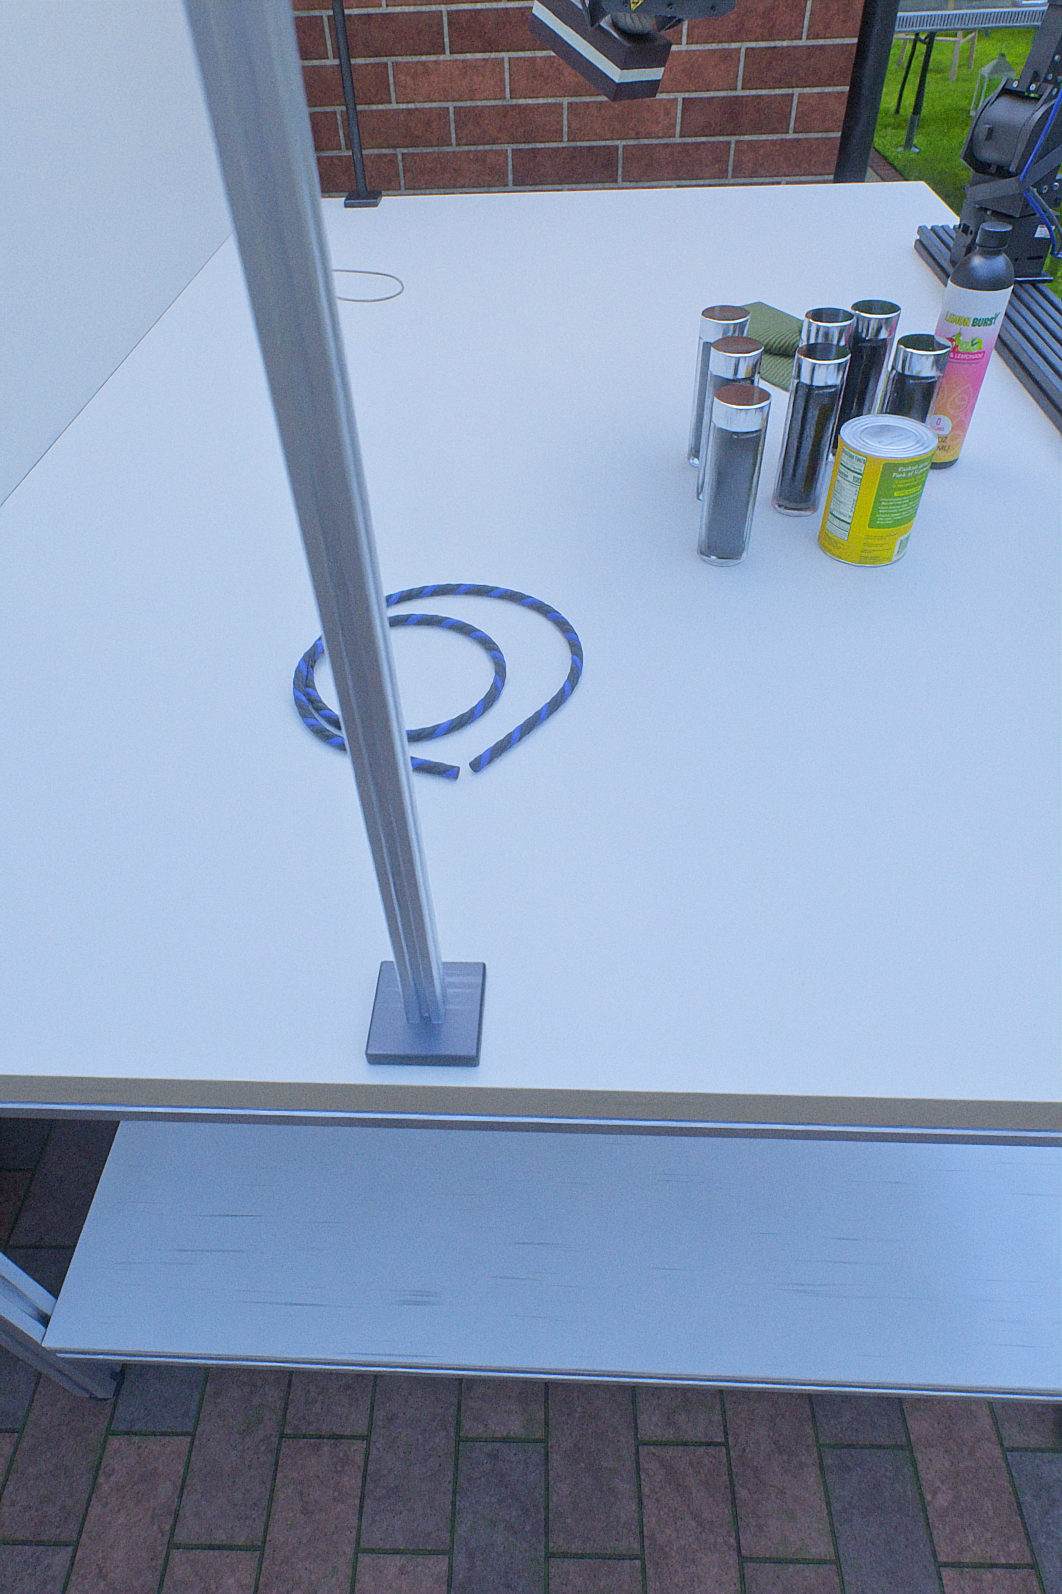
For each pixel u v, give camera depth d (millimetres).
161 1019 533
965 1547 990
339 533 303
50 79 1043
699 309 1273
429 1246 998
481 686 729
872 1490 1027
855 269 1362
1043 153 1117
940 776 644
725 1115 508
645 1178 1040
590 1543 1004
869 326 863
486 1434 1075
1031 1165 1035
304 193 237
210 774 671
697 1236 996
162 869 611
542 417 1058
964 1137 535
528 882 592
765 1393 1093
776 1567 984
